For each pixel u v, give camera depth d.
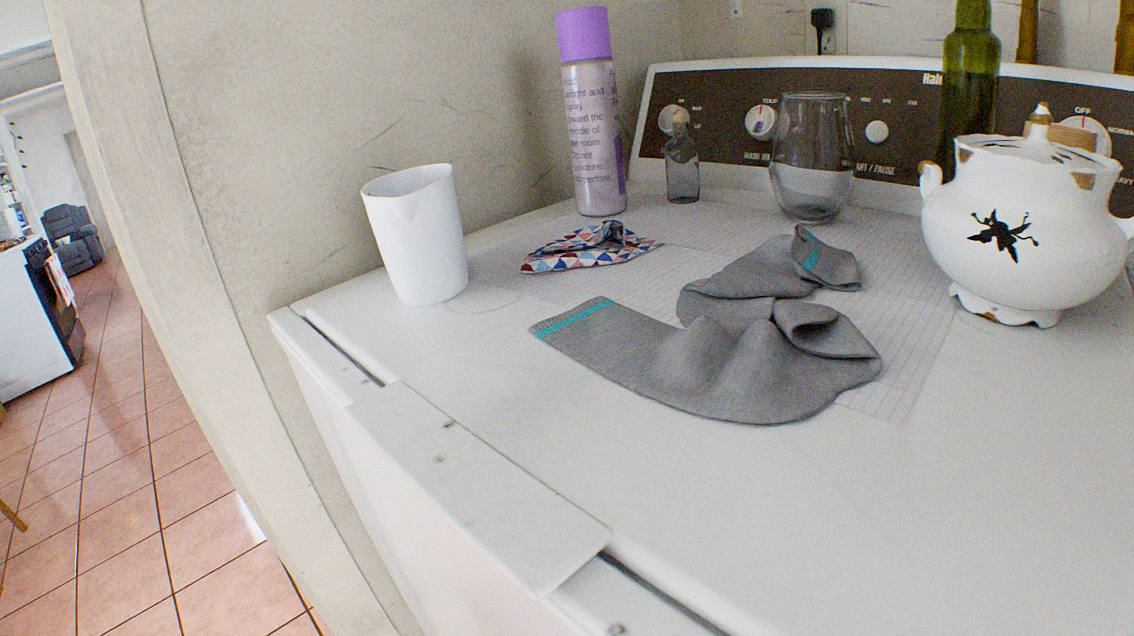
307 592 0.691
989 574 0.143
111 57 0.340
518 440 0.250
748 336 0.288
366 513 0.519
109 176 0.370
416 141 0.600
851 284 0.349
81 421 2.103
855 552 0.166
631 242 0.473
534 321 0.364
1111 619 0.113
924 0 0.570
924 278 0.350
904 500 0.181
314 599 0.656
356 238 0.582
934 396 0.233
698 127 0.684
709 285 0.345
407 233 0.368
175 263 0.434
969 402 0.224
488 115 0.659
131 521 1.453
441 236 0.384
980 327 0.282
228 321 0.487
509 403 0.279
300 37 0.468
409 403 0.286
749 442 0.227
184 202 0.426
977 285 0.272
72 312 2.969
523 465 0.234
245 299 0.509
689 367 0.272
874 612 0.143
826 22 0.661
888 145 0.508
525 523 0.200
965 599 0.138
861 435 0.219
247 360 0.511
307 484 0.596
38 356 2.471
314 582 0.633
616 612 0.168
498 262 0.483
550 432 0.253
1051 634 0.117
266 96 0.465
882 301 0.327
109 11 0.325
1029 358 0.245
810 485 0.198
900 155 0.499
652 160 0.741
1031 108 0.397
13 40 1.865
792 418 0.232
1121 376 0.214
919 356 0.264
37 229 3.626
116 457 1.801
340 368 0.350
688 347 0.281
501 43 0.638
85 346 3.082
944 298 0.319
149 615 1.114
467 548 0.253
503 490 0.218
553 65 0.706
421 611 0.572
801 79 0.576
